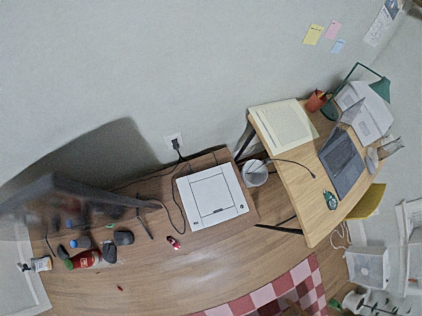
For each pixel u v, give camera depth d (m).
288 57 0.359
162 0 0.152
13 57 0.082
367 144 0.486
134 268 0.933
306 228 0.402
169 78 0.319
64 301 0.663
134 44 0.209
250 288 0.885
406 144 0.377
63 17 0.098
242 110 0.578
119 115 0.356
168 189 0.671
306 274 0.886
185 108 0.444
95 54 0.188
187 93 0.388
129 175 0.741
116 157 0.534
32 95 0.166
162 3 0.157
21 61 0.100
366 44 0.305
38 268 0.348
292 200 0.450
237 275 0.935
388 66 0.346
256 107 0.568
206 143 0.747
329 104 0.581
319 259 0.932
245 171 1.222
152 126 0.461
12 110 0.149
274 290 0.857
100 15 0.132
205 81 0.369
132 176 0.769
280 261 0.962
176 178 0.690
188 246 0.582
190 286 0.899
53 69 0.160
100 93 0.269
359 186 0.449
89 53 0.180
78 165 0.460
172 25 0.202
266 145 0.517
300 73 0.451
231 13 0.206
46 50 0.123
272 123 0.543
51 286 0.702
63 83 0.197
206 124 0.579
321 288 0.800
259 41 0.287
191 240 0.592
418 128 0.254
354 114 0.418
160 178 0.689
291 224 1.076
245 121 0.680
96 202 0.192
